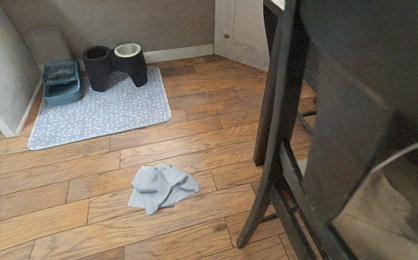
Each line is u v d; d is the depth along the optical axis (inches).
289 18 14.65
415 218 22.55
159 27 72.24
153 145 53.20
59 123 57.83
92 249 38.20
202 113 60.76
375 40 8.05
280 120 20.18
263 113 40.69
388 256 19.72
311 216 17.71
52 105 61.80
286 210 24.78
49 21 64.07
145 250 38.04
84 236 39.60
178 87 68.65
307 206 17.96
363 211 22.25
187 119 59.25
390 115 8.48
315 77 41.16
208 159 50.44
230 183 46.39
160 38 74.44
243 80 71.11
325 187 15.28
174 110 61.56
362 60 8.74
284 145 21.43
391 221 21.73
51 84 63.83
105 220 41.44
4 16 60.57
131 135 55.35
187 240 39.06
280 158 22.66
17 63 60.74
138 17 68.95
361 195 23.46
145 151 52.00
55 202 43.82
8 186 46.31
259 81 70.70
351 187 12.61
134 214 42.14
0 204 43.91
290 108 19.52
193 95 66.05
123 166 49.26
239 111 61.30
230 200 43.92
